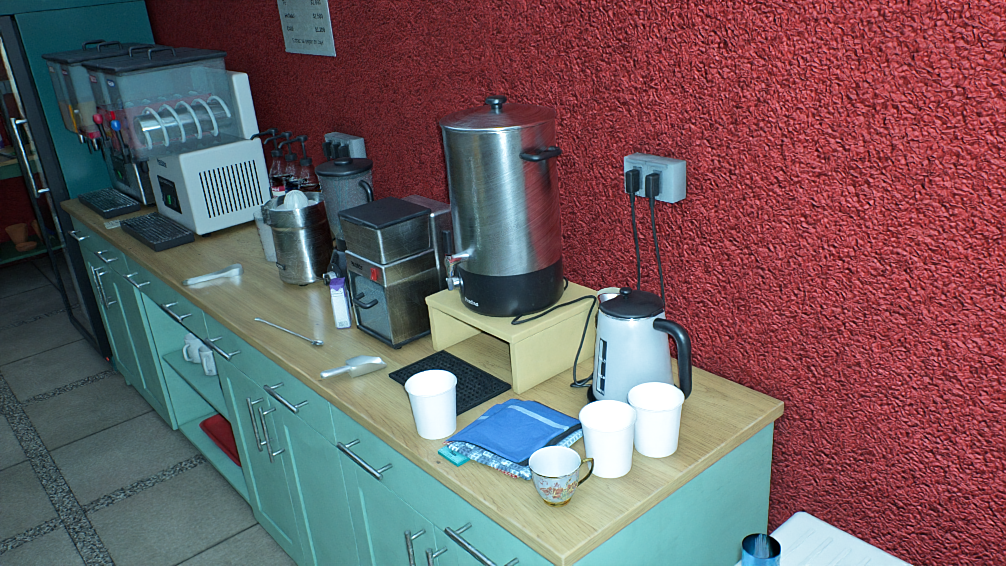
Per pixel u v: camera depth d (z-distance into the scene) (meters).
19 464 3.211
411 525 1.654
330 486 1.985
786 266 1.444
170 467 3.105
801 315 1.452
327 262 2.289
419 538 1.643
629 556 1.359
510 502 1.329
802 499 1.585
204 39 3.179
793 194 1.387
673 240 1.630
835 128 1.292
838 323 1.399
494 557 1.415
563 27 1.678
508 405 1.582
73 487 3.035
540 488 1.287
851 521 1.511
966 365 1.250
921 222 1.233
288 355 1.894
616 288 1.708
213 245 2.694
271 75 2.817
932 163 1.193
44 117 3.389
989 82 1.102
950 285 1.230
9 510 2.934
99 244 3.146
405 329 1.862
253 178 2.811
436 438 1.516
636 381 1.475
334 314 1.989
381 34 2.207
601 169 1.723
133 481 3.038
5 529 2.833
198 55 2.598
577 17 1.640
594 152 1.723
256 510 2.579
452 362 1.786
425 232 1.830
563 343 1.691
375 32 2.227
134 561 2.622
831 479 1.516
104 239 3.047
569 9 1.649
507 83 1.870
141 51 3.017
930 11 1.130
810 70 1.293
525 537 1.269
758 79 1.370
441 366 1.763
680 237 1.614
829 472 1.514
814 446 1.522
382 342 1.916
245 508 2.830
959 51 1.118
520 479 1.384
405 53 2.148
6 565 2.657
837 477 1.504
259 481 2.472
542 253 1.634
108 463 3.165
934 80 1.155
